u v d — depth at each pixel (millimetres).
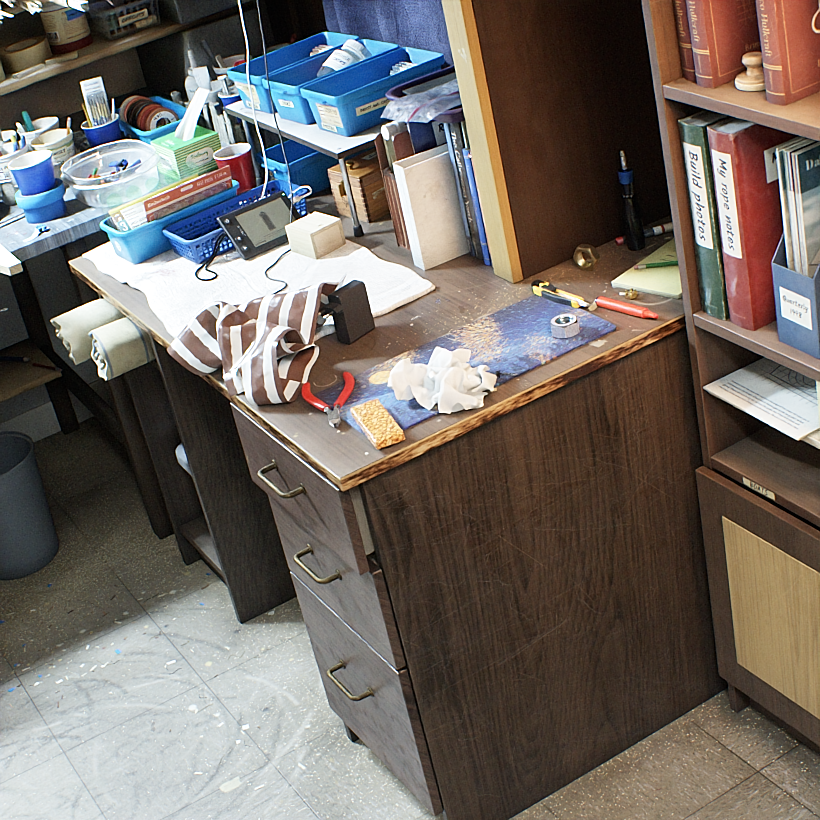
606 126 2485
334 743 2741
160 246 2913
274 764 2722
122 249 2909
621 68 2462
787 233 2017
